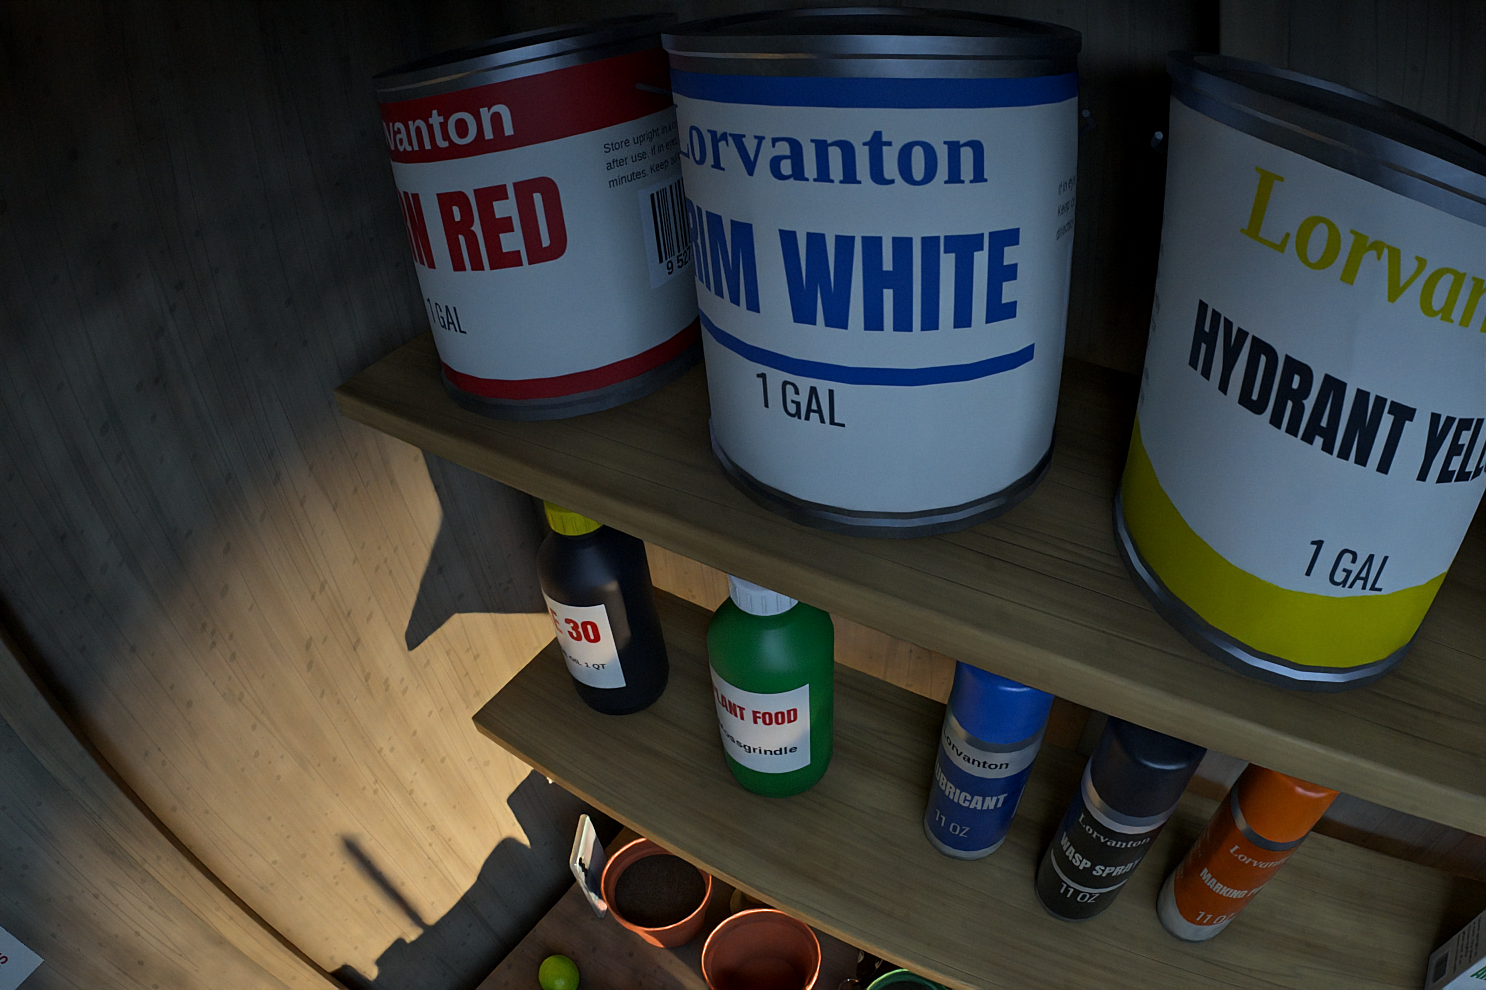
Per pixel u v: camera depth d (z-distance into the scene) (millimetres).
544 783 1002
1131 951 438
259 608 596
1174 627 262
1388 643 208
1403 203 134
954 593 294
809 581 316
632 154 363
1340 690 220
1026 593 289
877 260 256
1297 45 280
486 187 349
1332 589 202
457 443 421
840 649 778
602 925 949
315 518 627
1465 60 211
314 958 711
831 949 891
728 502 351
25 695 372
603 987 874
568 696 699
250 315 525
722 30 282
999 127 229
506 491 816
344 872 734
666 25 352
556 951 919
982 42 209
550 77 322
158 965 529
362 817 744
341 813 718
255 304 525
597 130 346
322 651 664
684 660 721
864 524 321
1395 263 144
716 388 344
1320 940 389
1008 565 302
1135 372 456
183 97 414
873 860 541
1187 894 415
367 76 536
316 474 618
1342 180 146
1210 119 183
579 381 413
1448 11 203
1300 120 148
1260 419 202
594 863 931
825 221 254
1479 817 164
